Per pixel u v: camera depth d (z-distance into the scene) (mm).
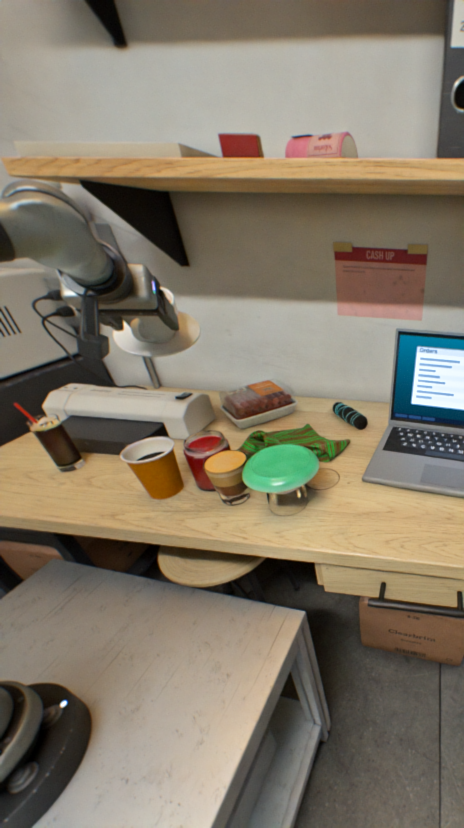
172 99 658
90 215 790
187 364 979
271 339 906
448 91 433
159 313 467
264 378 974
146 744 447
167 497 609
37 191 304
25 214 294
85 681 507
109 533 560
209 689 502
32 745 404
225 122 667
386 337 866
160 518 569
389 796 820
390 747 898
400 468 674
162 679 511
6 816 360
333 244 762
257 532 547
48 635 562
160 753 440
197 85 642
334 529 556
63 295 404
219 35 602
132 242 812
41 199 296
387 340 870
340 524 565
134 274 425
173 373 1002
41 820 389
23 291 806
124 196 652
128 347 558
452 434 789
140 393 790
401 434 782
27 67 657
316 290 822
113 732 457
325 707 833
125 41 618
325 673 1044
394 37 578
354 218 730
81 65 646
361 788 831
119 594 627
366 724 938
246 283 833
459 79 425
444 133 455
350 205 718
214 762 434
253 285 834
